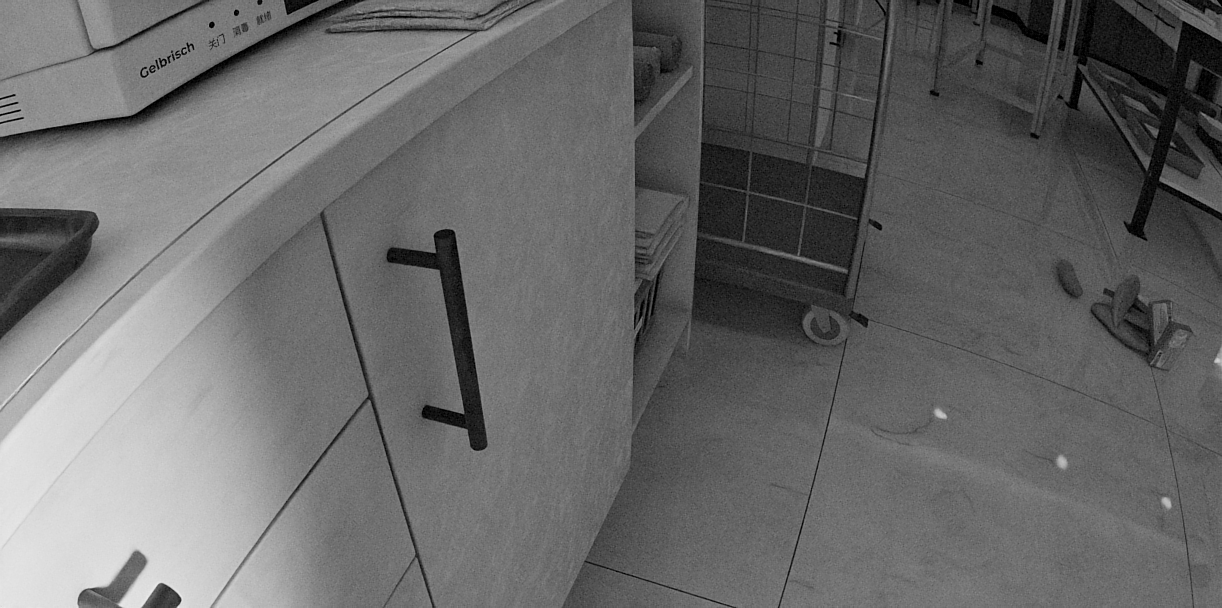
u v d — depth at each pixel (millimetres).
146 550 327
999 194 1906
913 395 1389
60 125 408
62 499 272
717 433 1357
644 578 1191
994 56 2912
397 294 457
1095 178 2049
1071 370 1422
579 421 878
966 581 1137
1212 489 1199
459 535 660
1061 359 1444
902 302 1567
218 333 328
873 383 1413
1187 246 1803
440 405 556
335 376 426
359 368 446
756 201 1527
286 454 407
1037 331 1503
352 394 448
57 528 273
